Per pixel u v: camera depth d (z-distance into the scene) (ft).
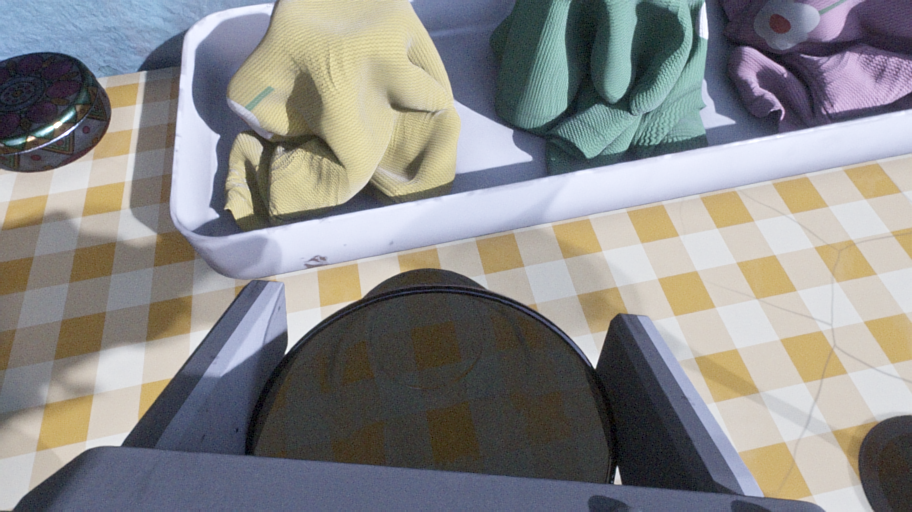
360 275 1.058
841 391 0.915
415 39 0.970
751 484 0.270
